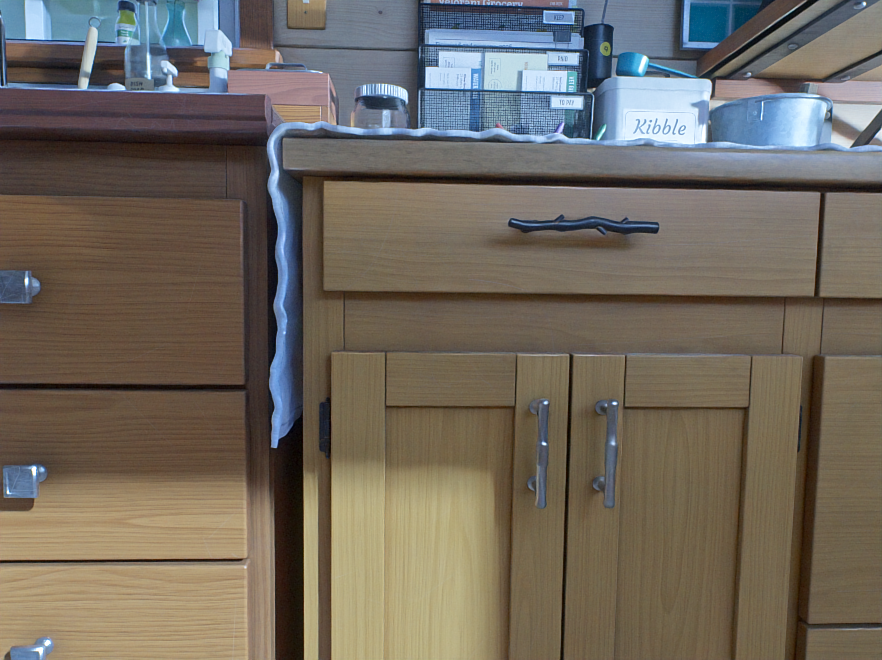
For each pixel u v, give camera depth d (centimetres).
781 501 61.7
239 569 62.0
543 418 56.4
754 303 61.9
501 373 59.3
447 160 56.3
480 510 61.1
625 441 61.2
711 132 120.7
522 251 58.5
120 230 58.8
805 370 62.7
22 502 60.5
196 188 60.8
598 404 59.7
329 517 61.6
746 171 57.6
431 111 103.3
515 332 61.0
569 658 61.9
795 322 62.2
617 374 59.8
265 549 64.0
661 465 61.6
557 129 102.2
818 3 86.9
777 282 59.9
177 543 61.5
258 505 63.6
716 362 60.2
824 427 61.2
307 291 59.7
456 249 58.2
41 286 58.9
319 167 55.8
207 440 60.8
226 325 60.0
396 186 57.4
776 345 62.3
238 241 59.4
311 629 62.4
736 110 104.6
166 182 60.6
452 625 61.9
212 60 102.9
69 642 61.8
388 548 61.0
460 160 56.3
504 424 60.5
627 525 61.9
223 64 103.5
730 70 114.7
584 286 59.0
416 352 59.2
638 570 62.4
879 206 59.7
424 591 61.5
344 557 60.0
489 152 56.4
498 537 61.4
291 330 65.4
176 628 62.2
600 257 58.9
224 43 103.9
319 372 60.4
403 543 61.0
